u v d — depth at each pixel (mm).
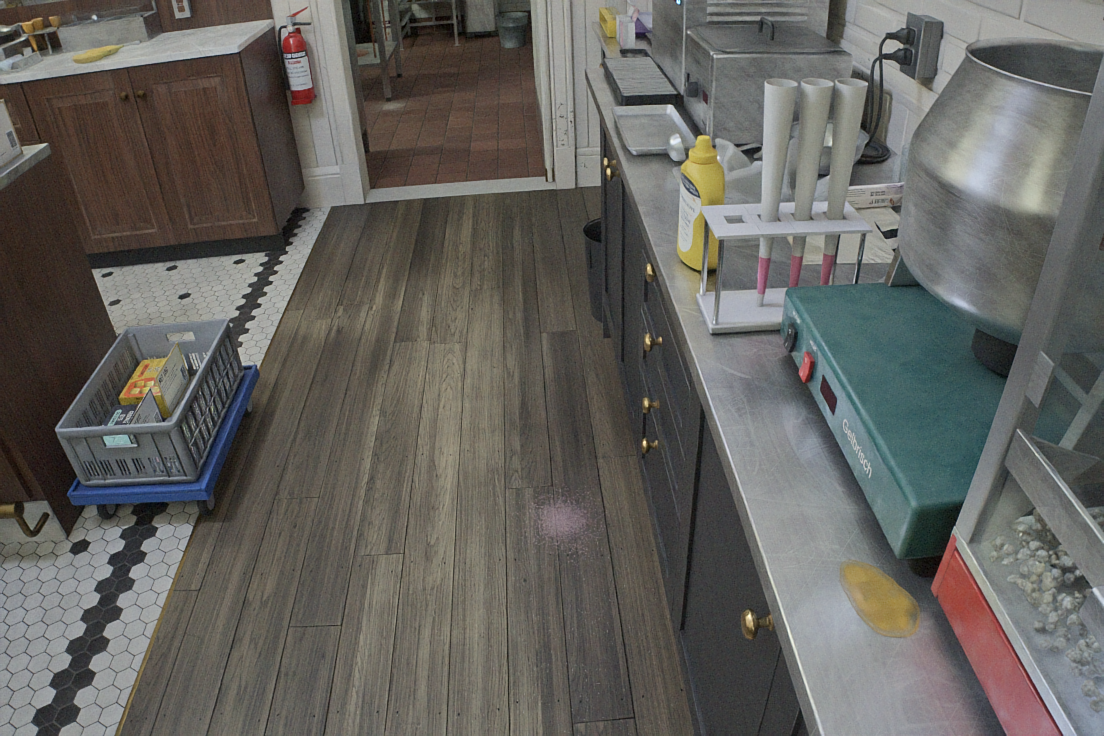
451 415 2361
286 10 3228
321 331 2790
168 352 2279
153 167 3042
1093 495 634
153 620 1742
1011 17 1117
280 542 1949
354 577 1850
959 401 734
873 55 1625
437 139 4513
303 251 3348
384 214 3633
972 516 563
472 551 1911
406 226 3506
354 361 2621
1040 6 1039
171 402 2172
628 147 1544
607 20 3018
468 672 1624
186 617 1749
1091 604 395
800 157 915
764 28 1632
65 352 2025
